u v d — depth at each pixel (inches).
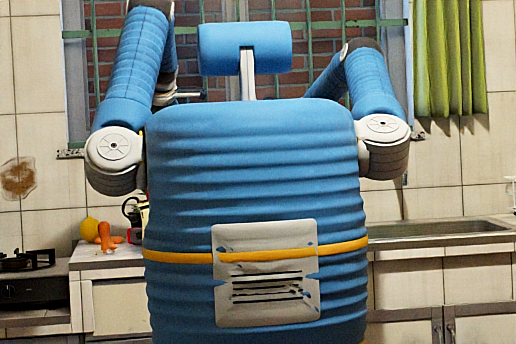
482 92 167.40
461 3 168.25
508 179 167.49
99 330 141.37
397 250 145.82
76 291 140.33
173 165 105.83
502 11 171.25
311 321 106.00
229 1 169.77
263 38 112.54
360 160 113.11
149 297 109.59
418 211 170.16
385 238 148.19
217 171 104.54
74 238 163.24
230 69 112.85
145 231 109.17
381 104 116.92
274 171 104.86
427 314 147.15
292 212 104.97
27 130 161.98
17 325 139.38
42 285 144.51
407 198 169.88
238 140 104.70
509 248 147.88
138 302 141.96
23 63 161.69
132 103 112.37
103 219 163.75
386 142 112.87
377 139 112.92
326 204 106.49
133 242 153.93
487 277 149.07
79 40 166.86
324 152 106.91
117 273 140.97
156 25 119.57
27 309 145.55
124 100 112.31
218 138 104.83
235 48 112.03
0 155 161.55
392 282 147.32
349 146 109.93
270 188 104.71
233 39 112.11
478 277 148.90
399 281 147.44
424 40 165.79
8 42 161.34
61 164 162.75
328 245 106.41
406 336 147.09
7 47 161.34
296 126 105.84
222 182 104.34
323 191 106.35
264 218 104.51
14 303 143.88
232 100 170.17
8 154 161.70
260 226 104.35
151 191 108.16
